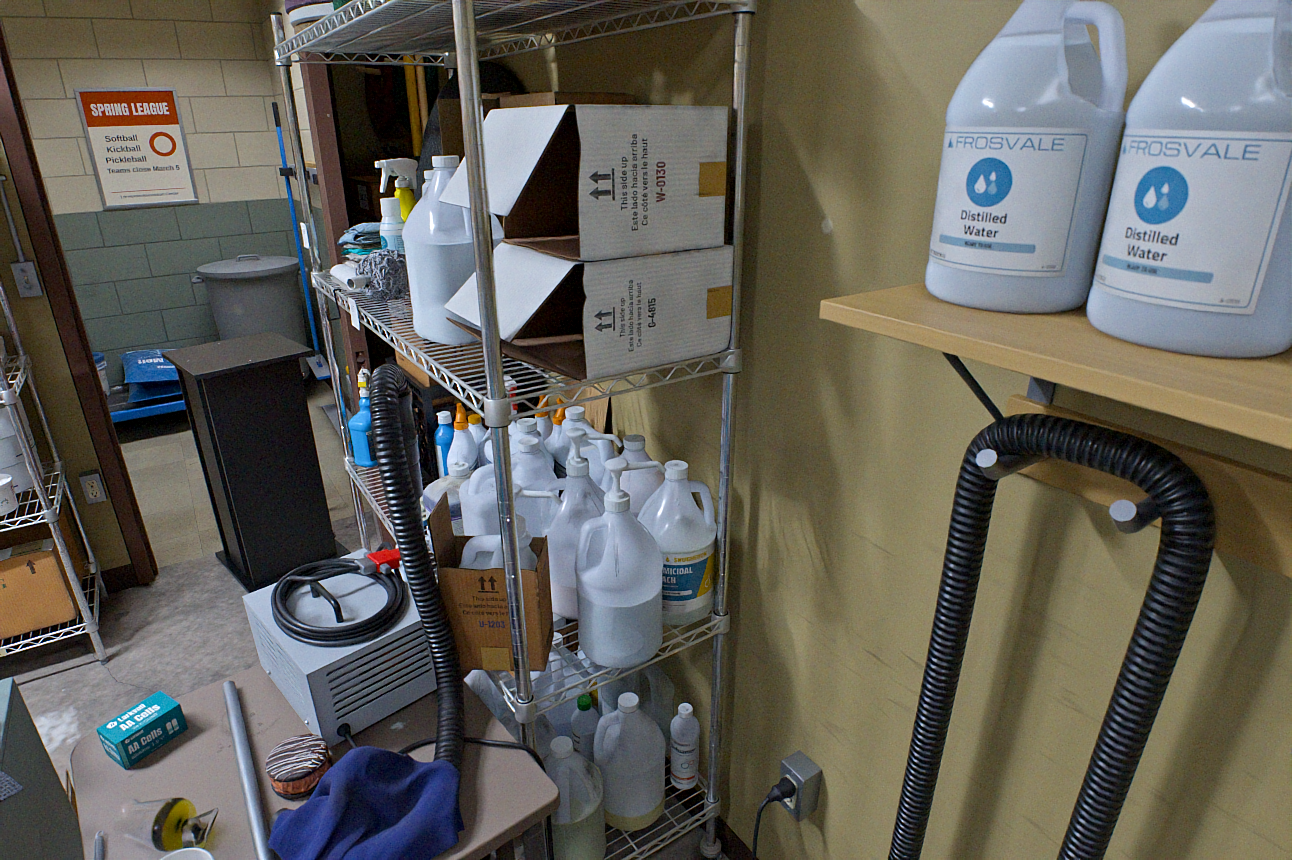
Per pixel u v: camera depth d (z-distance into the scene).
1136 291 0.568
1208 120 0.612
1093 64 0.659
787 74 1.062
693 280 1.116
